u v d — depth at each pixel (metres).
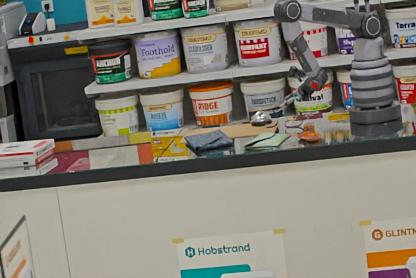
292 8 4.283
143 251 4.440
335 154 4.226
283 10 4.273
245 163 4.281
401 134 4.268
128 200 4.408
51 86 9.069
